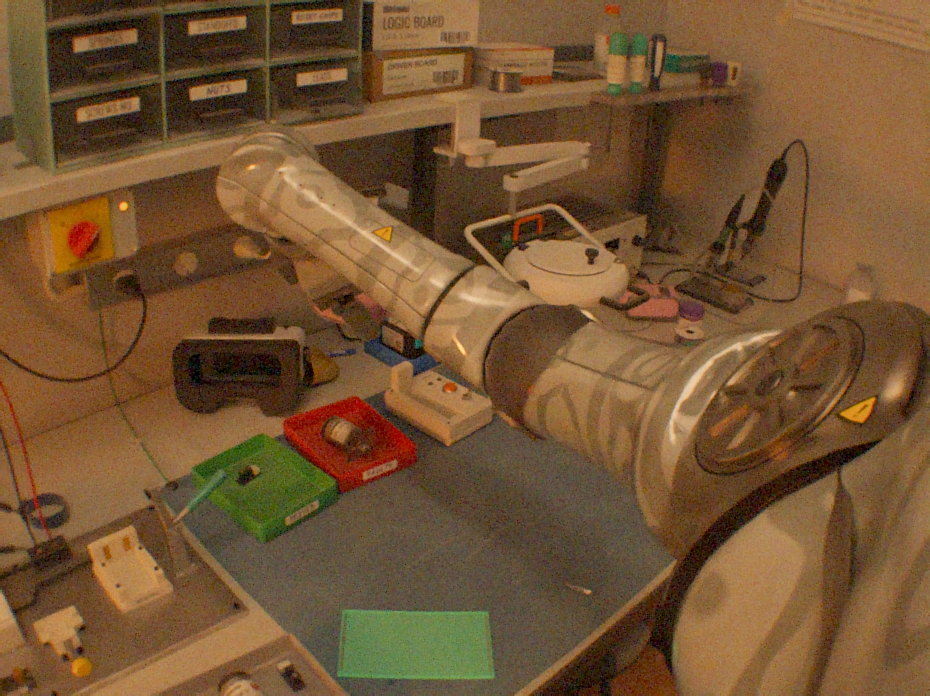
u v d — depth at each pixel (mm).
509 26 1426
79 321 1034
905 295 1558
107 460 969
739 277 1642
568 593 814
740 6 1626
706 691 159
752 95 1687
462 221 1541
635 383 344
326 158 1251
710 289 1557
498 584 824
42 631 668
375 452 1023
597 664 1007
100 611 721
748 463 205
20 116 752
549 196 1710
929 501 98
